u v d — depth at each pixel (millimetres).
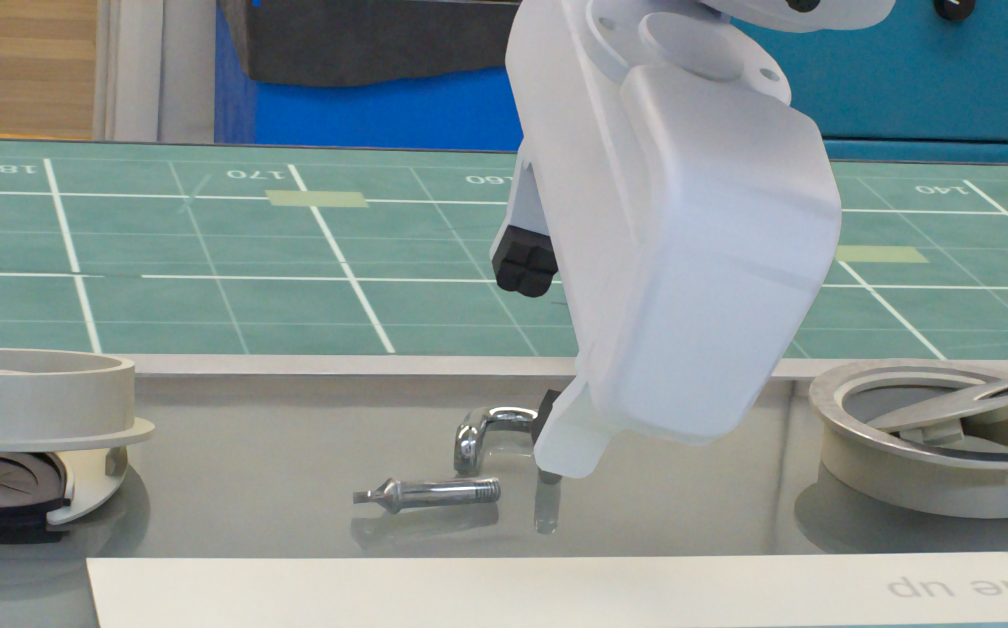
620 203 763
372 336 987
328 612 764
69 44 5092
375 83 3015
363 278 1047
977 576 828
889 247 1145
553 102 834
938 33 3152
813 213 727
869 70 3148
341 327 993
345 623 759
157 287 1016
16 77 4841
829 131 3162
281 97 2998
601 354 747
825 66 3135
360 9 2972
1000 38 3171
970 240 1165
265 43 2964
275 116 3004
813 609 796
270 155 1192
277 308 1006
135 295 1006
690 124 733
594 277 766
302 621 757
